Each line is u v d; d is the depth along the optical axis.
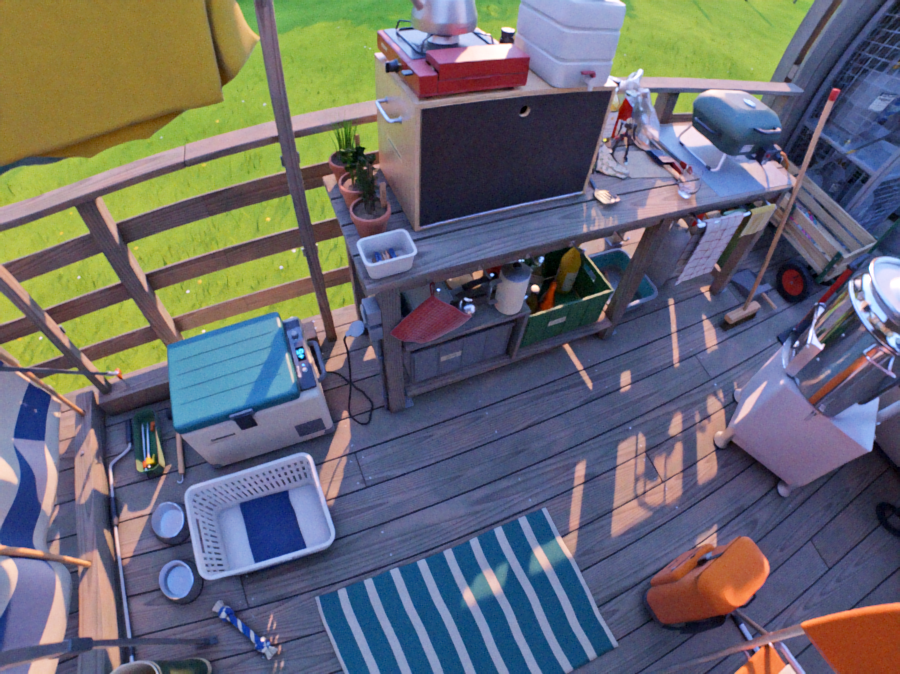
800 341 1.421
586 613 1.446
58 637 1.060
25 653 0.635
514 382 1.993
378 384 1.955
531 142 1.209
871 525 1.602
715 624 1.153
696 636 1.377
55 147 0.712
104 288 1.507
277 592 1.448
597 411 1.927
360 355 2.033
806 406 1.388
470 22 0.996
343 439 1.805
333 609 1.428
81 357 1.518
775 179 1.681
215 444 1.531
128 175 1.176
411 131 1.076
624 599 1.477
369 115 1.363
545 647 1.378
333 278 1.999
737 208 2.500
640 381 2.022
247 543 1.531
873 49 2.078
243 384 1.473
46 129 0.681
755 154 1.631
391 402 1.798
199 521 1.422
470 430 1.856
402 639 1.384
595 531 1.631
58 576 1.116
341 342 2.068
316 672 1.297
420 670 1.322
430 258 1.259
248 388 1.468
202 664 1.213
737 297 2.366
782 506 1.668
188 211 1.444
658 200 1.485
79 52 0.620
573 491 1.722
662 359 2.097
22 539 1.115
